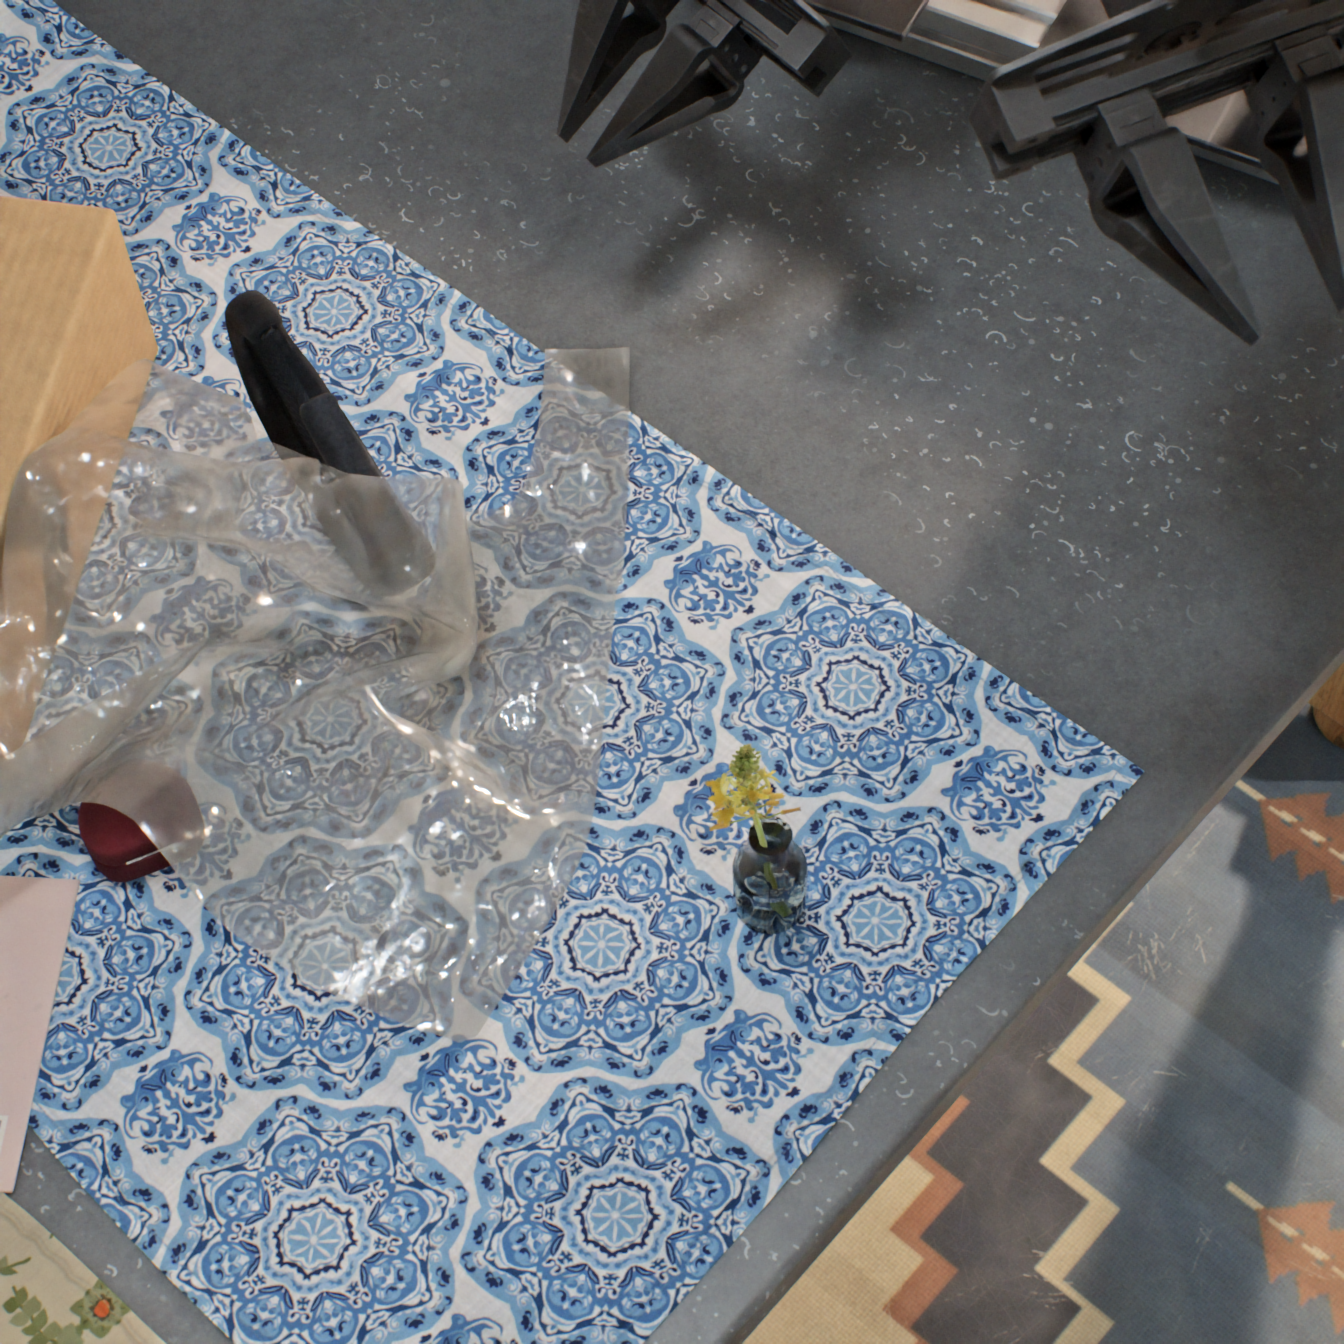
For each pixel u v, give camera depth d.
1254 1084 1.975
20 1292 1.116
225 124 1.455
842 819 1.222
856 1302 1.896
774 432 1.338
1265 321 1.367
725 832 1.220
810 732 1.246
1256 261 1.387
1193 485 1.315
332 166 1.438
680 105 1.224
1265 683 1.255
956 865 1.208
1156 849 1.212
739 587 1.289
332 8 1.499
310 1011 1.178
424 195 1.426
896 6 1.425
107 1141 1.149
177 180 1.434
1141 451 1.326
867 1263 1.911
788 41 1.181
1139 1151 1.950
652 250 1.402
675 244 1.404
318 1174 1.139
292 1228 1.127
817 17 1.171
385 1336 1.102
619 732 1.249
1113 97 0.898
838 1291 1.901
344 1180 1.137
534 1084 1.158
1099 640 1.270
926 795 1.227
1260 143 0.942
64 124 1.457
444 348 1.370
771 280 1.389
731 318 1.377
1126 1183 1.937
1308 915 2.045
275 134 1.451
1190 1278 1.900
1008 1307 1.892
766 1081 1.154
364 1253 1.120
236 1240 1.125
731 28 1.191
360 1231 1.125
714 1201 1.128
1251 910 2.048
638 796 1.230
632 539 1.305
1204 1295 1.893
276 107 1.461
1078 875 1.205
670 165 1.432
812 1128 1.143
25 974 1.189
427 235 1.411
